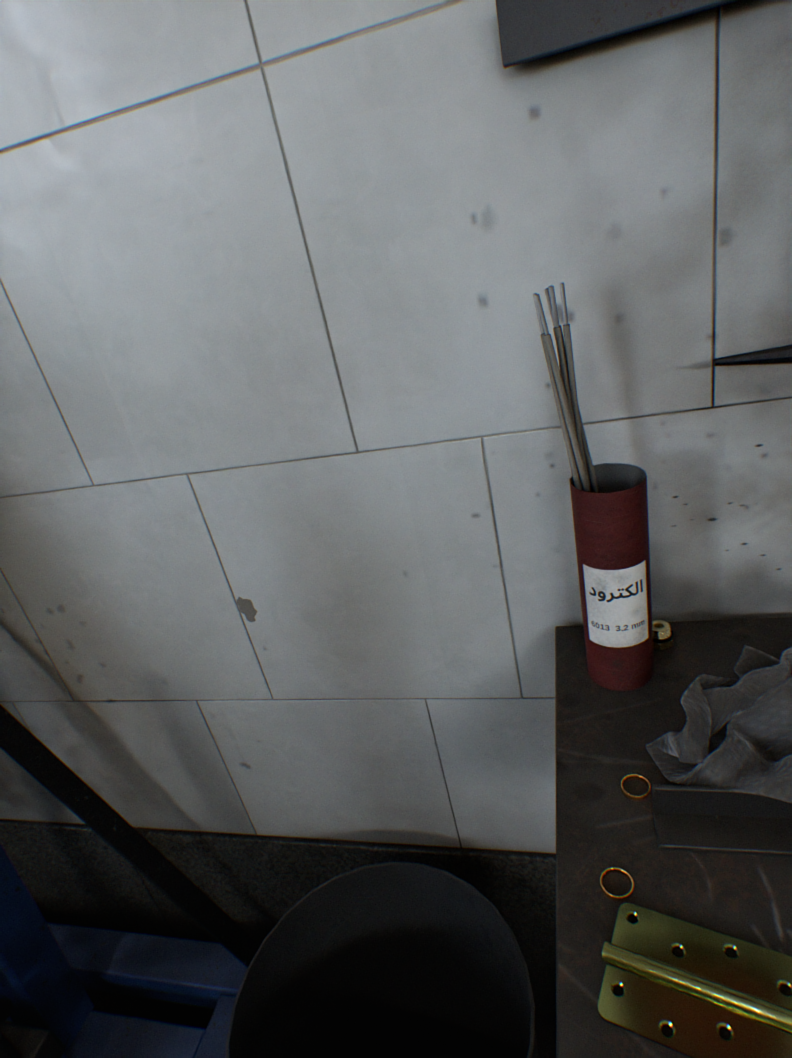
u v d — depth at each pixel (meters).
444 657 0.764
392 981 0.963
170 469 0.720
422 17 0.475
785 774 0.444
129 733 0.969
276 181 0.551
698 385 0.555
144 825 1.082
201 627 0.828
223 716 0.903
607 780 0.505
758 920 0.393
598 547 0.524
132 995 1.107
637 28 0.436
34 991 0.950
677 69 0.457
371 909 0.897
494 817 0.880
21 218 0.617
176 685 0.893
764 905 0.400
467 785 0.861
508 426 0.610
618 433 0.591
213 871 1.089
